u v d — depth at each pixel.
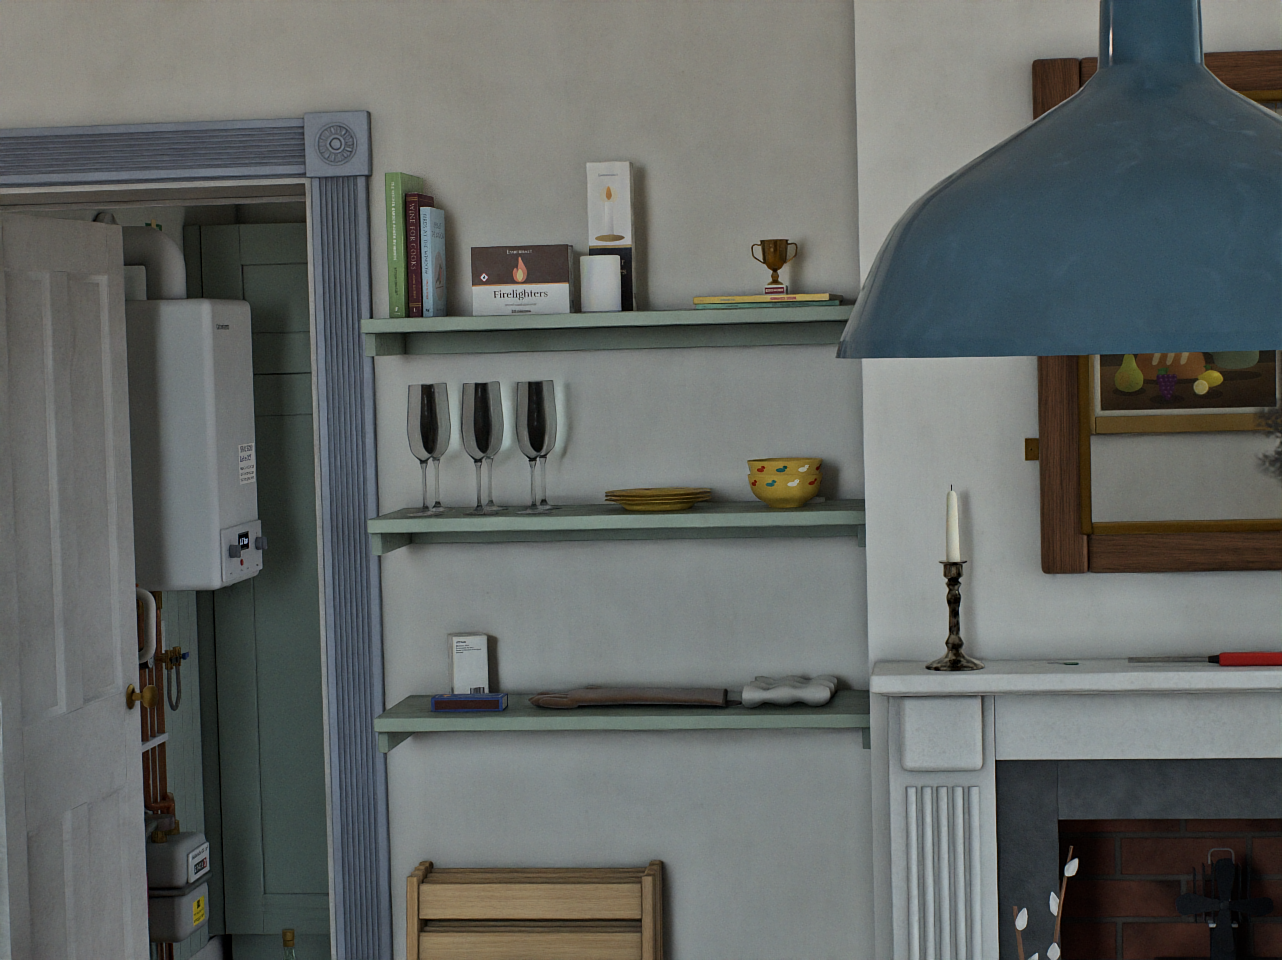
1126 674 4.171
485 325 4.548
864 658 4.804
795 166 4.768
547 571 4.865
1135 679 4.168
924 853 4.368
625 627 4.853
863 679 4.807
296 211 8.091
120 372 6.209
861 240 4.364
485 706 4.661
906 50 4.337
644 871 4.850
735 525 4.517
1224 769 4.331
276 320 7.531
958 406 4.361
